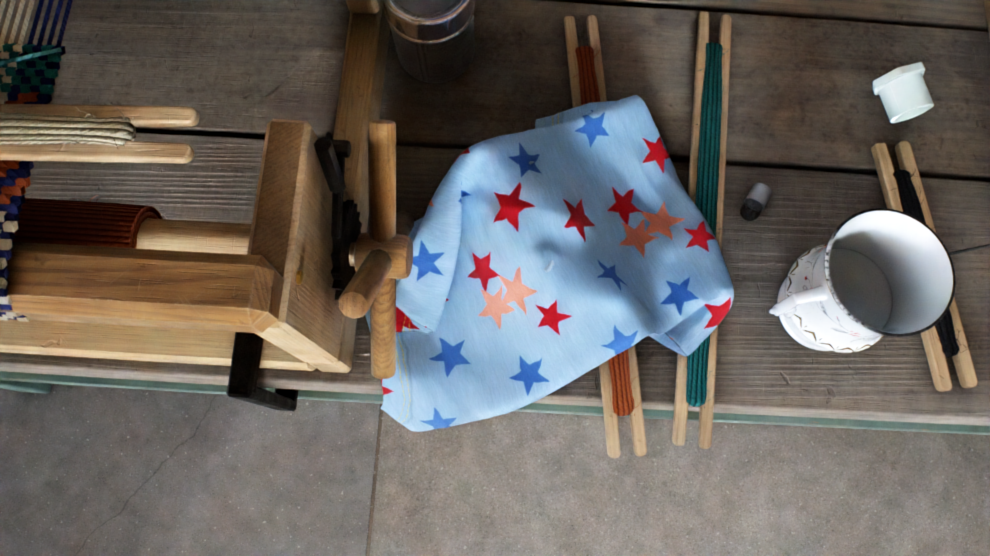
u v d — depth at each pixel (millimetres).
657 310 518
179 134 572
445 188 506
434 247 512
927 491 1266
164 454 1255
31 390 1228
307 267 393
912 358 534
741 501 1256
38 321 508
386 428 1276
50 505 1228
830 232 559
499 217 492
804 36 605
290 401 580
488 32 599
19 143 326
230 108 576
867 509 1256
